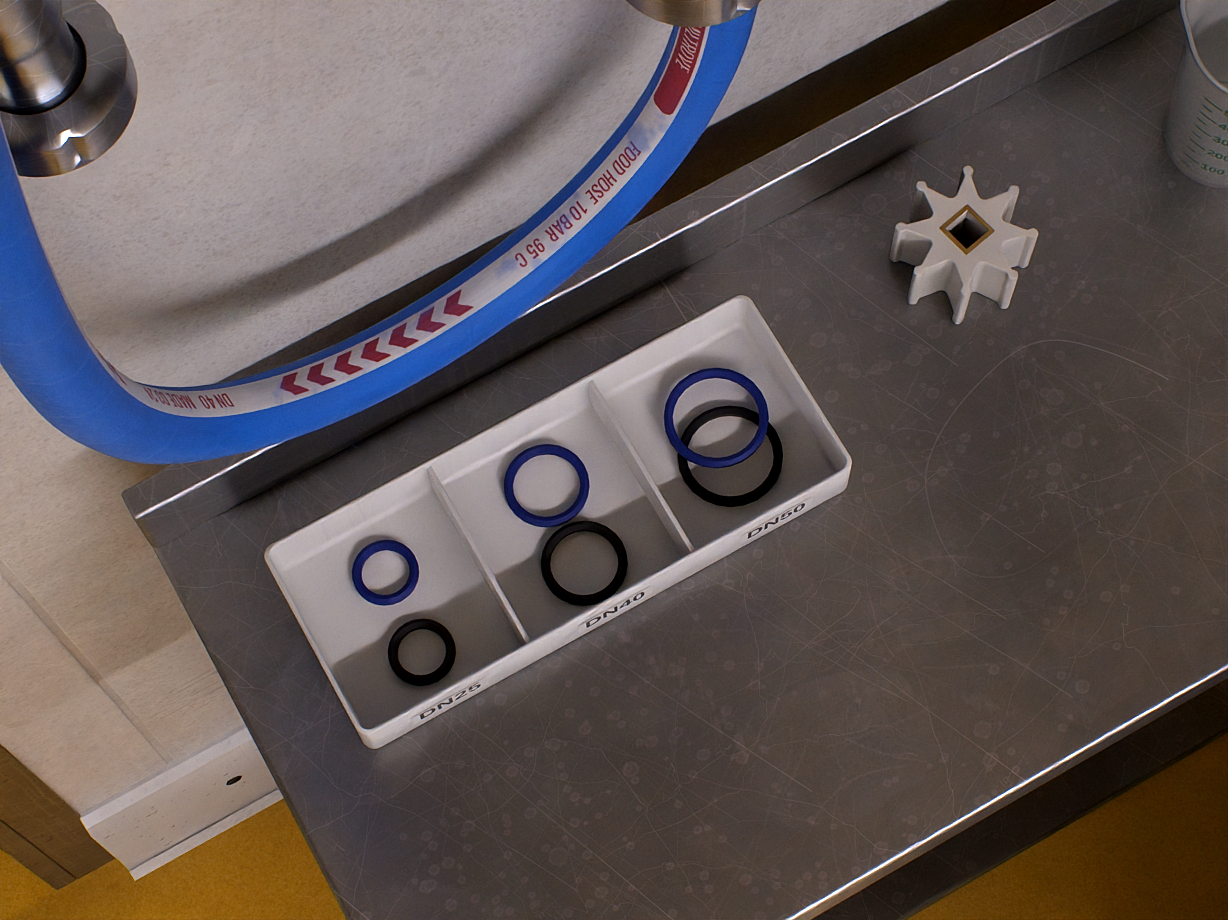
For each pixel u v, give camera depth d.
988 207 1.507
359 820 1.433
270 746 1.448
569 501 1.493
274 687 1.460
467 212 1.469
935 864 2.001
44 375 1.081
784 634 1.466
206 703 2.000
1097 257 1.545
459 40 1.288
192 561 1.486
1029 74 1.567
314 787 1.439
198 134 1.234
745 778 1.438
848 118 1.512
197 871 2.228
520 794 1.436
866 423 1.510
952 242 1.499
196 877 2.226
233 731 2.096
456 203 1.451
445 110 1.346
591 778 1.439
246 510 1.497
